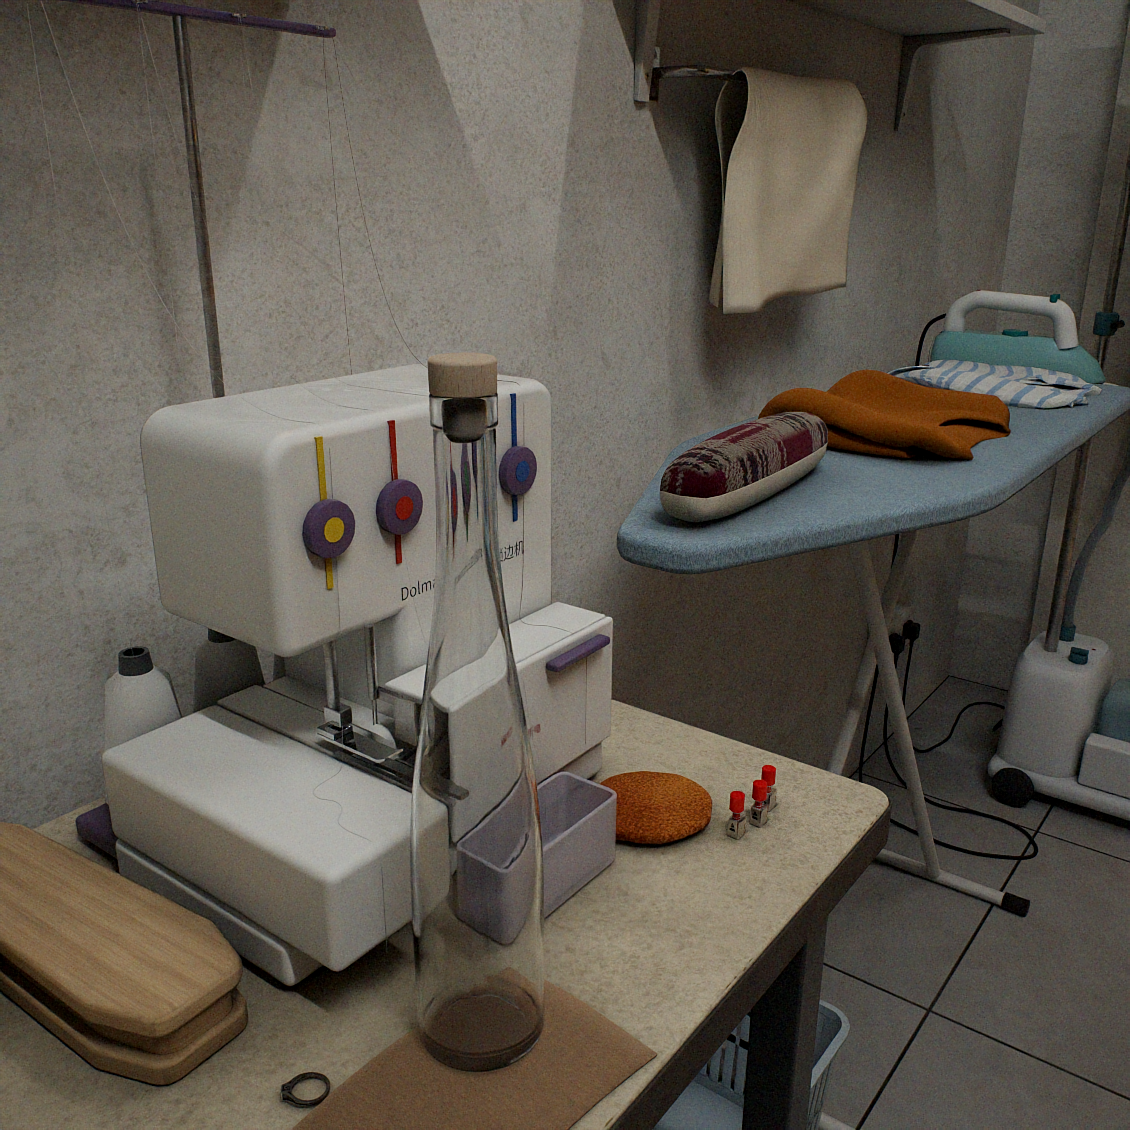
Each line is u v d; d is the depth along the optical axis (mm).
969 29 1631
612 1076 519
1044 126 2271
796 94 1298
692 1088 1466
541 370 1143
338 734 625
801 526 979
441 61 941
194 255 787
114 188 729
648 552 939
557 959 601
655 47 1182
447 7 934
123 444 773
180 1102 506
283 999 570
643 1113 519
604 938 618
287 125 828
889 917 1820
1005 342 1804
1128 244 2195
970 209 2134
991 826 2082
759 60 1371
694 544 927
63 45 683
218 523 580
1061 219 2299
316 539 567
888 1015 1604
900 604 2257
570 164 1111
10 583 727
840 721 2137
